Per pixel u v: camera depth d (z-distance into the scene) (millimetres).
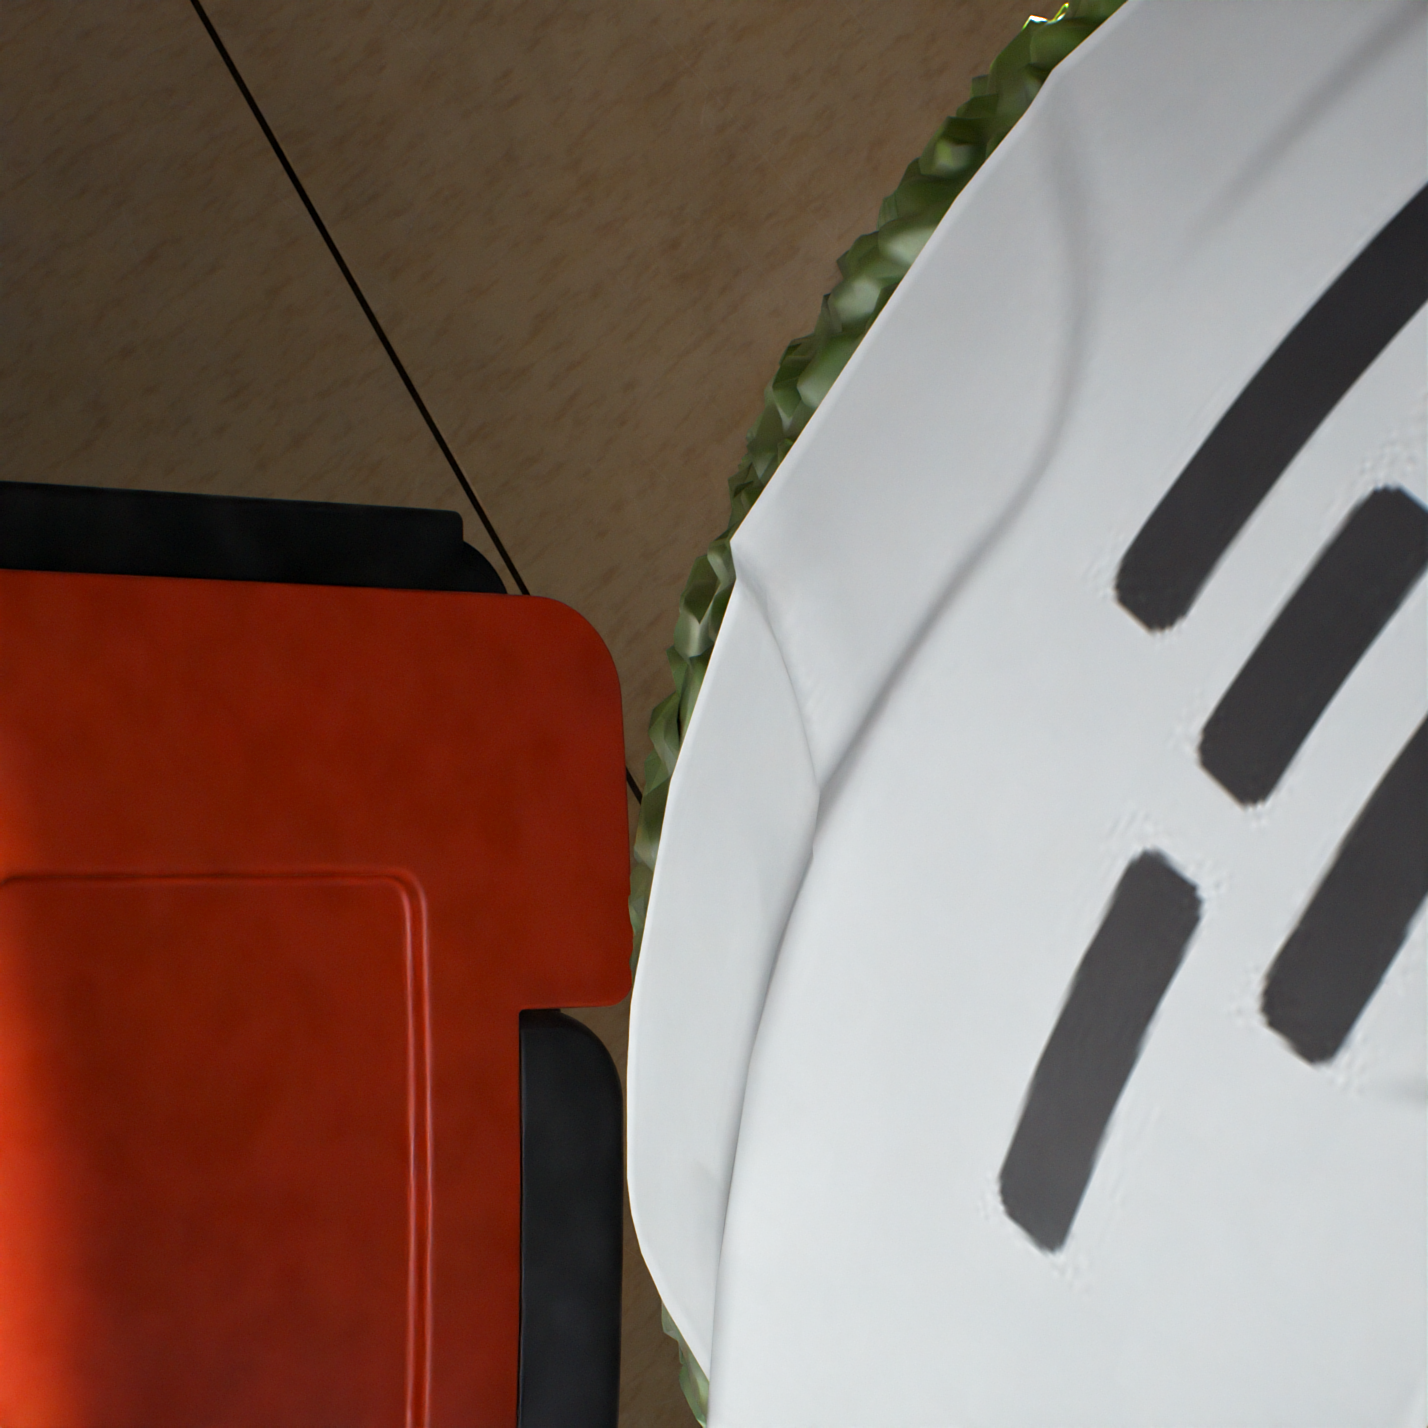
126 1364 900
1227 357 85
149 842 892
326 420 1521
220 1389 917
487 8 1557
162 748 895
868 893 90
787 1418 96
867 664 92
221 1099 912
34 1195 882
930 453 92
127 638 890
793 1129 93
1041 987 86
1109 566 86
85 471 1454
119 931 894
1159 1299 84
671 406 1629
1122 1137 84
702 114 1629
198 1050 908
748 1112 94
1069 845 85
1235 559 84
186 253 1476
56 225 1440
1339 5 89
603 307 1603
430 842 942
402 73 1533
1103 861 85
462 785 949
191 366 1481
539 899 963
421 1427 950
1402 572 81
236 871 908
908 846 89
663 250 1621
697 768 100
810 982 92
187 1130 907
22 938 878
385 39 1527
